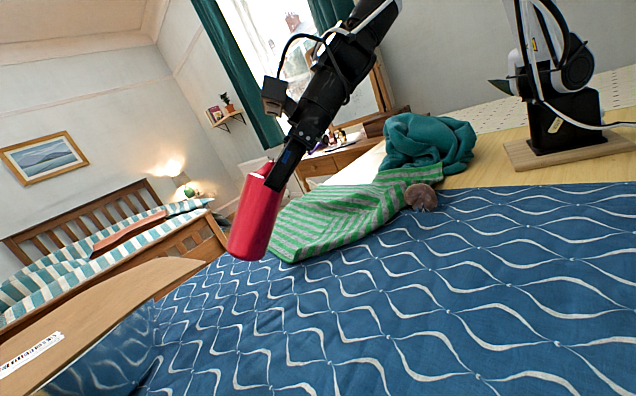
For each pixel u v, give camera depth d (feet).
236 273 1.744
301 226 1.992
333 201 1.935
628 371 0.562
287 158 1.136
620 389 0.542
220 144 13.059
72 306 1.347
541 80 1.363
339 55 1.143
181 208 8.099
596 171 1.210
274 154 10.162
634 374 0.554
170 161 12.467
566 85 1.283
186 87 12.362
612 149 1.264
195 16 9.057
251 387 0.902
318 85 1.148
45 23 8.768
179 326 1.437
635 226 0.869
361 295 1.091
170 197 12.426
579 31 3.501
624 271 0.753
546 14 0.935
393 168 2.103
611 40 3.361
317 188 2.761
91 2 8.744
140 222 7.812
